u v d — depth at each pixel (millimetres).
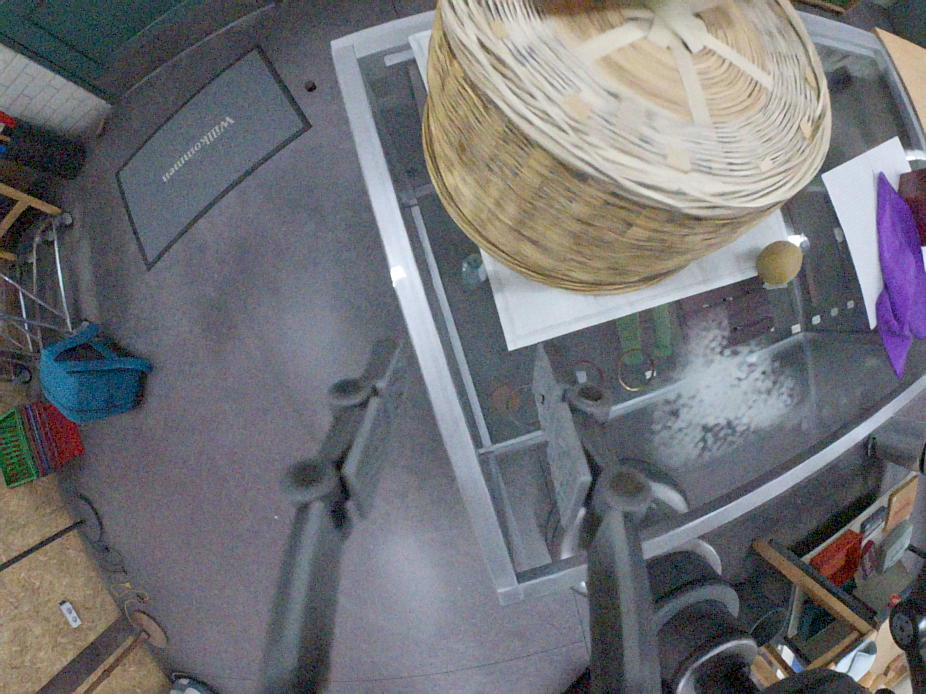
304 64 1152
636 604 66
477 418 838
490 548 353
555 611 1343
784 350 1240
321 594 77
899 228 304
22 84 638
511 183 195
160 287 1235
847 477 1293
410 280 331
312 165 1194
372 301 1237
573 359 837
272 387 1266
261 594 1352
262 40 1136
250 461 1293
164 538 1338
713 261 317
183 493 1313
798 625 1134
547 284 310
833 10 1015
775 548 1264
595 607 80
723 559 1324
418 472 1288
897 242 302
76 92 912
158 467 1304
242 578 1346
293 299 1238
